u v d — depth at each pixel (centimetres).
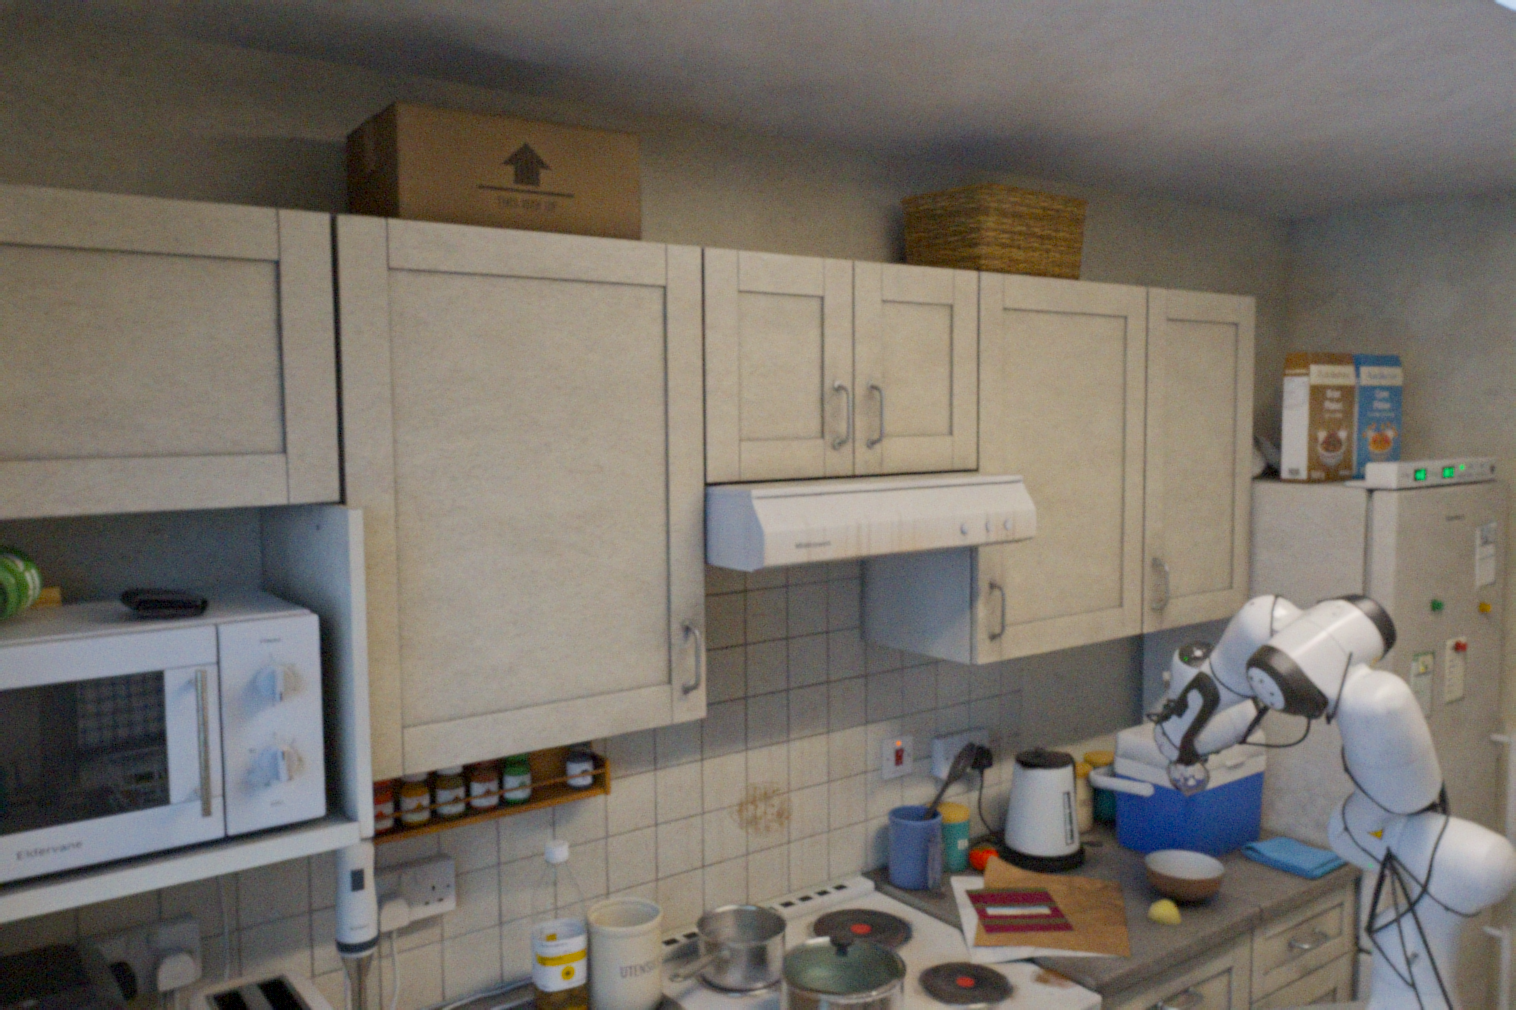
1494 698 280.8
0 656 122.4
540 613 166.8
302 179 174.7
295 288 144.0
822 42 168.6
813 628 237.8
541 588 166.7
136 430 135.2
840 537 179.6
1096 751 286.9
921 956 214.8
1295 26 163.2
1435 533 258.0
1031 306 223.2
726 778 227.0
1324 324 326.5
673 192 212.7
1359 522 252.8
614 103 201.1
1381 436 284.0
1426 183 279.7
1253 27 163.5
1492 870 161.9
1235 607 269.7
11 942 158.0
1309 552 261.9
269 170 171.9
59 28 155.5
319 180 176.2
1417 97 201.4
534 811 203.1
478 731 161.5
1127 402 242.1
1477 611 272.7
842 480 194.9
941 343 210.6
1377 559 250.2
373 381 150.3
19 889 125.4
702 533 181.6
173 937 166.8
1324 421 267.5
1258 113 211.5
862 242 239.9
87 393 132.1
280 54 171.9
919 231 234.2
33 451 129.4
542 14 155.8
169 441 137.3
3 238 126.1
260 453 143.4
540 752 202.1
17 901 123.1
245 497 142.0
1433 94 199.5
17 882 127.3
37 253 128.6
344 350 147.9
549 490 166.6
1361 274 317.8
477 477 160.1
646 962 190.1
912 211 234.5
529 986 201.0
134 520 164.0
